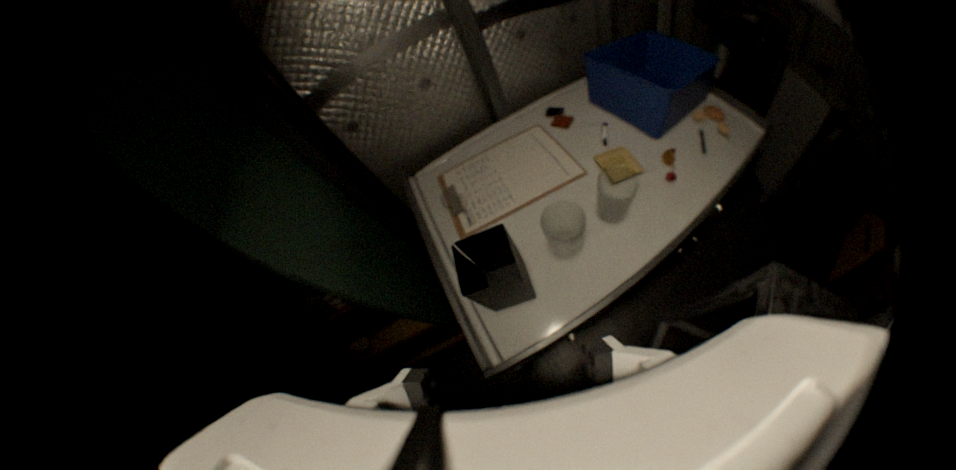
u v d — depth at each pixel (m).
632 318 0.977
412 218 0.727
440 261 0.475
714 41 0.707
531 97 0.709
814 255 0.560
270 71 0.280
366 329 0.832
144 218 0.206
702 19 0.568
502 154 0.586
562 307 0.373
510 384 1.014
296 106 0.356
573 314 0.361
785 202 0.802
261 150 0.322
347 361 0.784
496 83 0.569
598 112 0.563
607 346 0.086
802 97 0.355
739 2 0.368
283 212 0.328
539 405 0.051
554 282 0.398
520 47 0.559
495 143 0.621
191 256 0.161
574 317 0.358
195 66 0.153
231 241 0.198
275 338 0.466
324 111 0.459
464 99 0.620
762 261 0.776
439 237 0.534
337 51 0.374
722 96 0.435
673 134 0.453
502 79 0.620
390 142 0.614
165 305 0.151
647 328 0.926
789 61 0.346
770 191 0.794
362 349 0.760
